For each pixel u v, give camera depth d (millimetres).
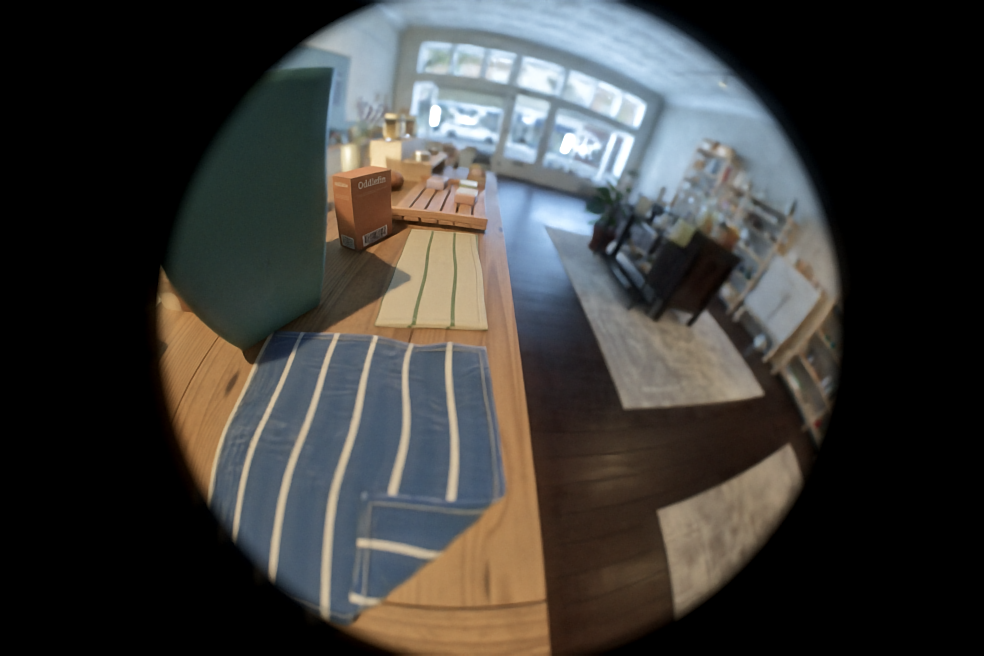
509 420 239
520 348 1468
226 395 166
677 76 2474
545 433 1100
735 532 728
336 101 2211
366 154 3085
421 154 774
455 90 4255
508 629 101
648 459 1070
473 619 105
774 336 2020
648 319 2047
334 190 329
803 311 1593
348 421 197
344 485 157
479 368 272
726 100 2195
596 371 1458
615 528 803
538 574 139
